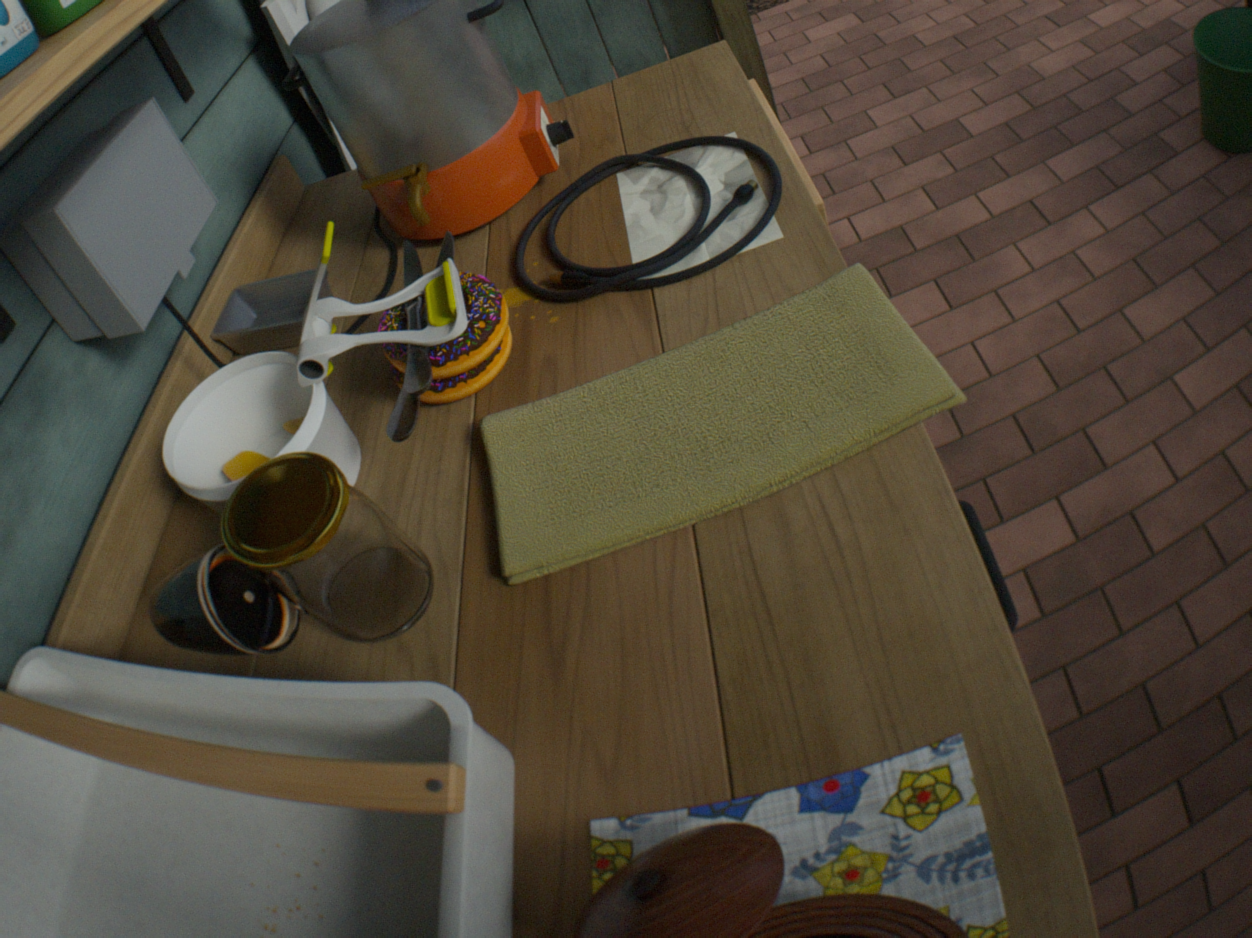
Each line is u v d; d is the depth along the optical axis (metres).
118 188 0.559
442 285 0.579
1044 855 0.114
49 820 0.210
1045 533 0.846
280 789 0.208
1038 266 1.343
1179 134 1.406
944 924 0.090
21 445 0.434
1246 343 0.883
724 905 0.135
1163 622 0.579
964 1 2.391
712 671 0.297
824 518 0.359
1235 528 0.623
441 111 0.722
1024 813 0.143
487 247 0.748
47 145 0.603
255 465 0.522
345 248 0.842
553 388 0.543
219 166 0.875
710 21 1.616
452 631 0.370
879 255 1.603
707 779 0.236
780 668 0.283
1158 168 1.364
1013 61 1.987
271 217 0.905
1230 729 0.334
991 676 0.224
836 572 0.323
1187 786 0.300
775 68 2.534
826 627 0.295
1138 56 1.717
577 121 0.908
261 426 0.581
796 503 0.376
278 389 0.581
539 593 0.381
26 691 0.282
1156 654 0.540
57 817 0.217
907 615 0.280
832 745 0.229
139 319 0.521
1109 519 0.796
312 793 0.206
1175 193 1.281
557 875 0.200
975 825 0.150
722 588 0.343
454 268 0.589
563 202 0.752
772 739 0.245
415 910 0.184
